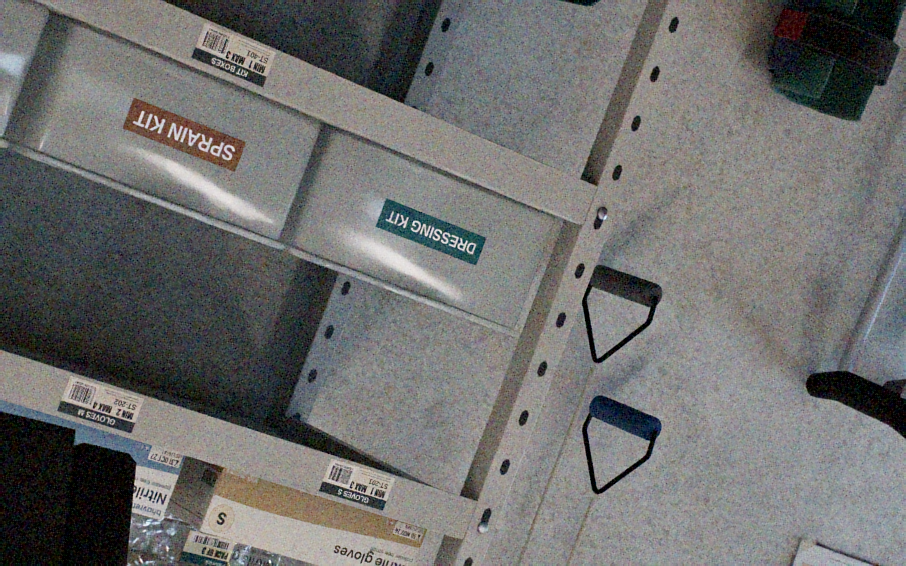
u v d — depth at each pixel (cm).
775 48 306.1
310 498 242.8
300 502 242.3
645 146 304.3
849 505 334.5
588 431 308.8
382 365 290.9
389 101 234.7
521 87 293.0
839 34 300.0
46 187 264.1
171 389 277.0
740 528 325.2
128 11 218.9
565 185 247.4
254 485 239.4
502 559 306.0
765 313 319.9
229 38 224.6
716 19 306.0
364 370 289.7
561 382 305.1
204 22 223.0
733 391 319.8
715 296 315.0
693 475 319.2
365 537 246.8
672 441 316.2
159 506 234.5
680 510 319.3
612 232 304.4
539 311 250.9
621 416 299.8
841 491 333.2
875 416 313.5
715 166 310.7
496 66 290.6
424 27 280.4
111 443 230.2
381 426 292.6
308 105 230.3
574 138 298.6
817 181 319.8
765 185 315.5
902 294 331.6
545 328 249.7
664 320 311.5
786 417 325.4
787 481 327.8
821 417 328.6
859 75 309.2
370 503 243.0
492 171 242.5
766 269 318.4
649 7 251.3
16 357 220.2
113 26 218.5
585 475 310.0
